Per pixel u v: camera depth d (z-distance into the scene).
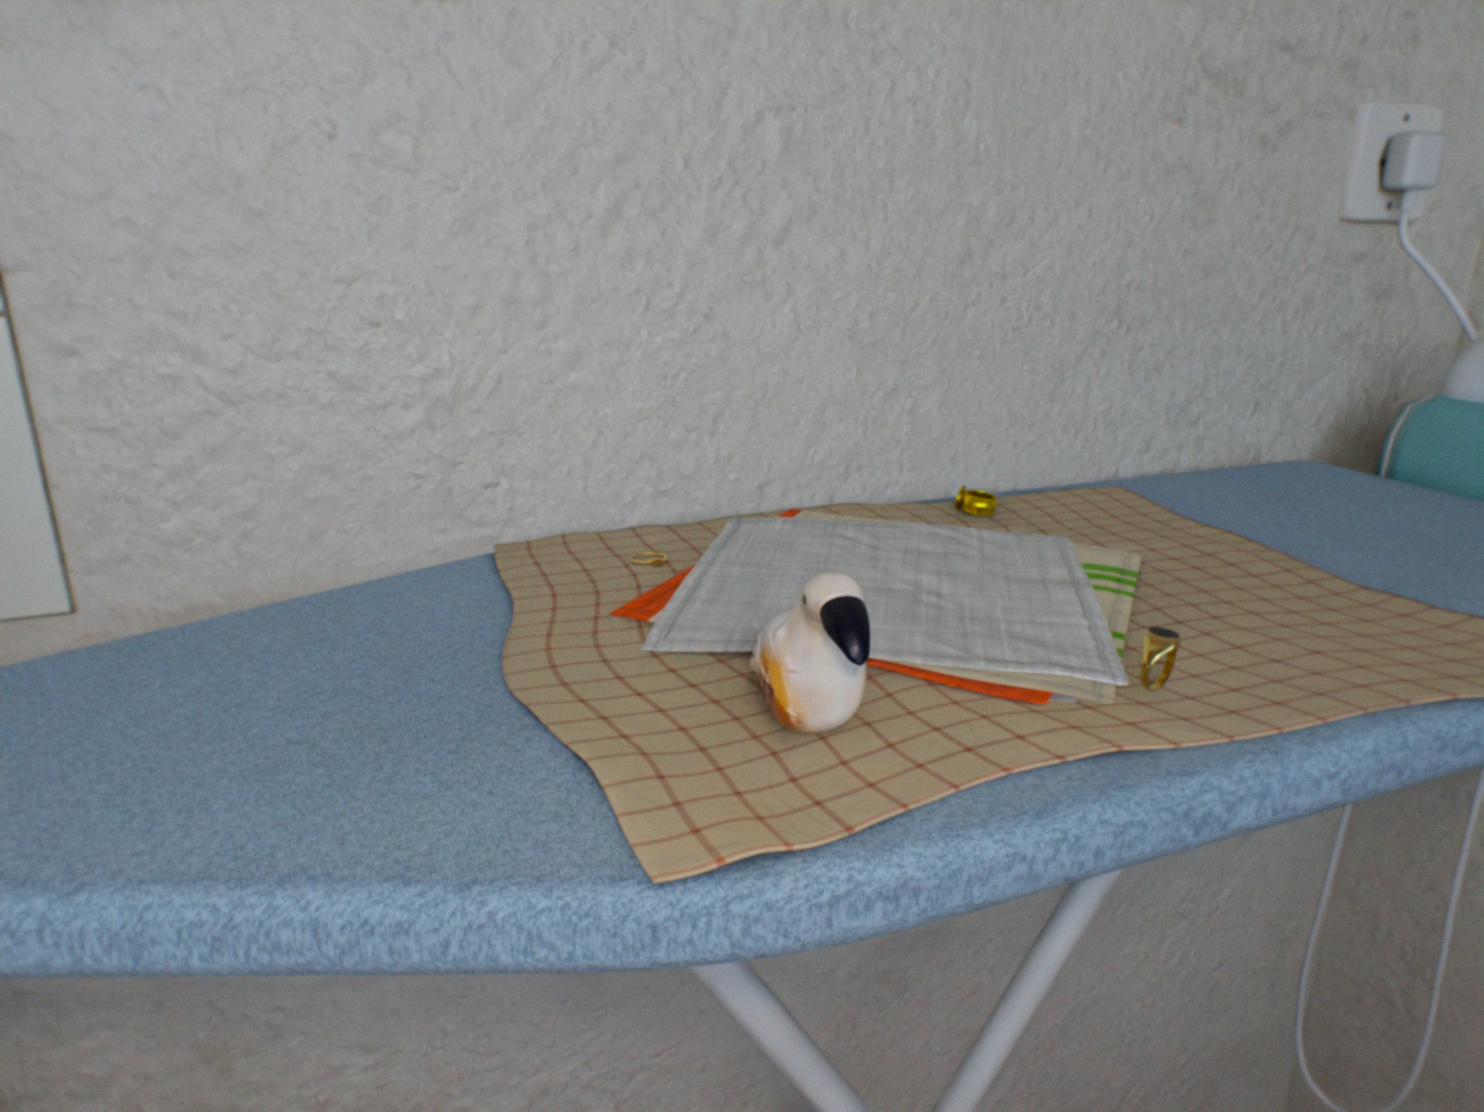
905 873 0.291
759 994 0.464
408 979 0.653
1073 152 0.659
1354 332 0.806
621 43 0.534
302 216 0.502
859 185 0.609
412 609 0.470
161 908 0.271
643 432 0.603
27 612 0.504
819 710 0.336
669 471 0.617
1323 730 0.363
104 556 0.513
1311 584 0.507
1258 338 0.769
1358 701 0.382
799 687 0.333
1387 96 0.746
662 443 0.610
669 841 0.292
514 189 0.536
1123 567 0.523
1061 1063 0.945
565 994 0.704
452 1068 0.687
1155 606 0.474
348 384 0.533
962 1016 0.871
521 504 0.588
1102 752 0.343
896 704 0.377
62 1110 0.591
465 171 0.524
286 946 0.273
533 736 0.355
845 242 0.617
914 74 0.601
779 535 0.566
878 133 0.604
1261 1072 1.084
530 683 0.392
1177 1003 0.987
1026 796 0.320
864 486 0.674
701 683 0.395
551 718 0.363
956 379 0.676
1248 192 0.723
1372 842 0.985
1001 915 0.852
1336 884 1.028
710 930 0.277
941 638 0.428
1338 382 0.816
